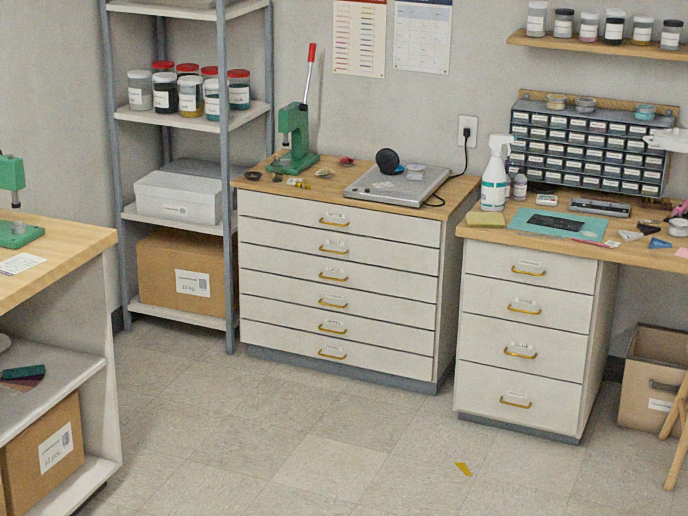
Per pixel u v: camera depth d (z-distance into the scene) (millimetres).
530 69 3741
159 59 4261
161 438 3642
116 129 4023
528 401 3574
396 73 3938
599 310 3454
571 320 3404
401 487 3405
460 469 3502
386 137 4049
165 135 4385
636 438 3691
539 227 3418
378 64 3949
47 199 3769
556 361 3479
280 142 4234
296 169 3910
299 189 3776
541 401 3555
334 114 4098
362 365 3930
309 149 4196
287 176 3904
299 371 4083
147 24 4182
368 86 4000
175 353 4198
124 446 3593
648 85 3606
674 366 3598
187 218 4074
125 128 4160
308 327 3960
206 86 3861
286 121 3860
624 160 3620
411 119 3983
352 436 3673
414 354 3830
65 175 3845
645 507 3330
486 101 3846
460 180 3895
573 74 3690
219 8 3655
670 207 3578
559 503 3342
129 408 3816
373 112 4032
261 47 4111
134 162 4262
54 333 3234
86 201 3995
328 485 3409
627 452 3611
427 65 3878
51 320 3219
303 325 3965
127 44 4075
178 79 3909
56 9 3637
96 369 3141
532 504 3335
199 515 3255
